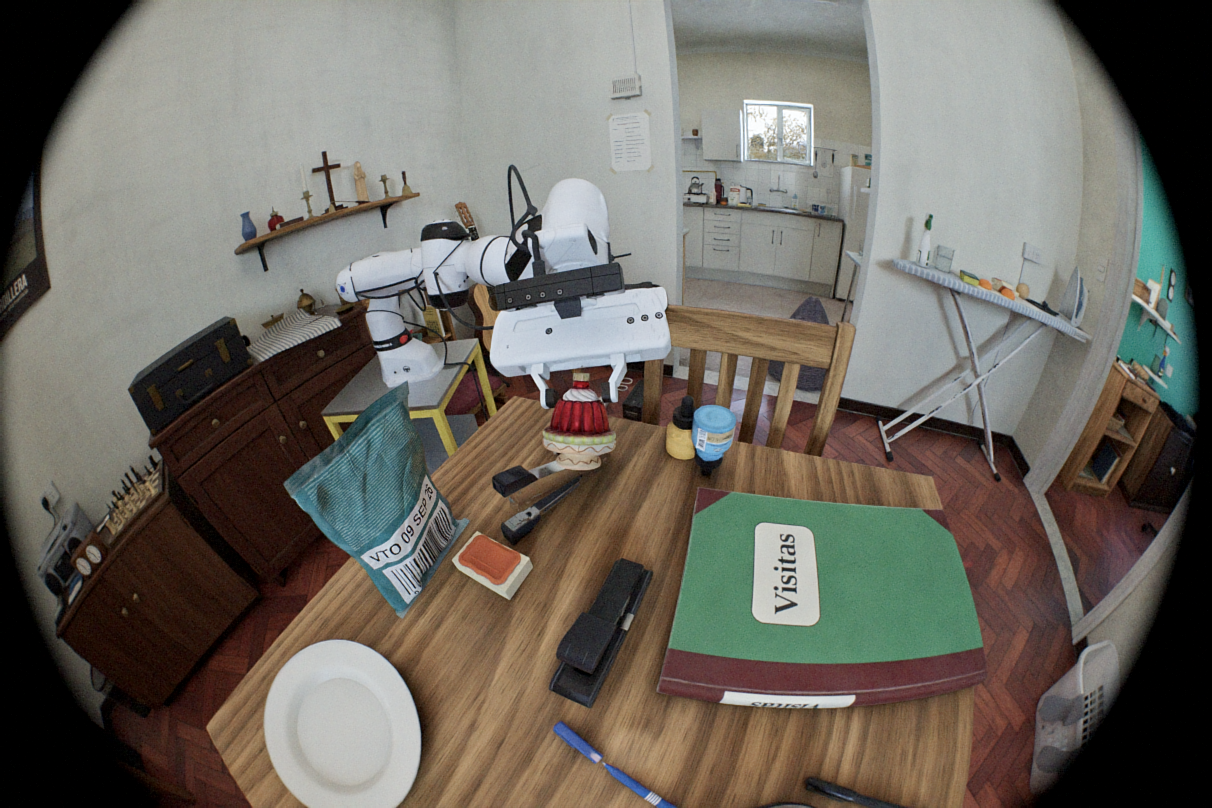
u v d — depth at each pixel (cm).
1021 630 41.9
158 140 35.5
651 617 28.6
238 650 64.0
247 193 83.2
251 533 80.6
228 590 69.5
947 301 110.3
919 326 123.9
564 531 38.0
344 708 18.7
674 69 122.4
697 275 390.9
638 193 159.0
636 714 21.0
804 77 245.0
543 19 119.1
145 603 35.0
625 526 38.0
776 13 170.4
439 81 145.4
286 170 95.3
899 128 85.4
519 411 58.9
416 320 186.4
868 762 12.0
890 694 15.1
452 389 98.3
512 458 49.0
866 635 20.4
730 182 353.1
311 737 14.9
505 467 47.5
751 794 13.3
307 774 11.2
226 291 87.8
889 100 80.7
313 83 86.1
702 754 17.2
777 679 19.6
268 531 87.3
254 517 82.3
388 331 92.8
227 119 59.8
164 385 51.5
